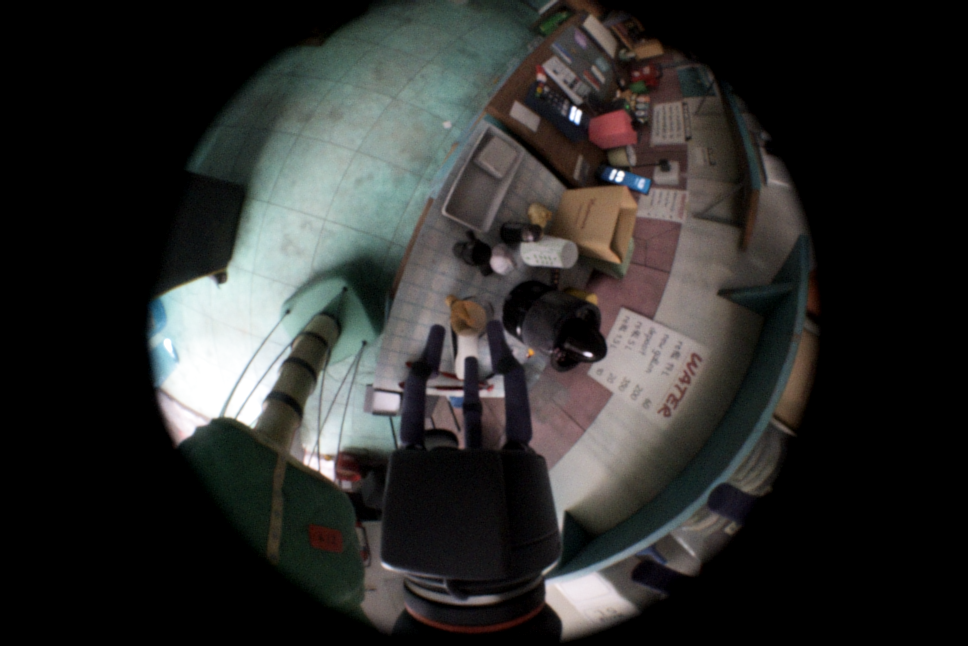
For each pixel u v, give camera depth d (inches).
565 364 14.42
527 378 23.70
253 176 14.65
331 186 25.80
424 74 21.12
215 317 17.64
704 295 10.66
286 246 25.33
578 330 12.37
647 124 8.77
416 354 15.63
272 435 8.08
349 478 44.18
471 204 12.90
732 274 8.09
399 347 14.71
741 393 5.34
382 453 56.17
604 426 16.09
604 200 12.00
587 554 7.19
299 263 28.11
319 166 22.61
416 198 34.95
